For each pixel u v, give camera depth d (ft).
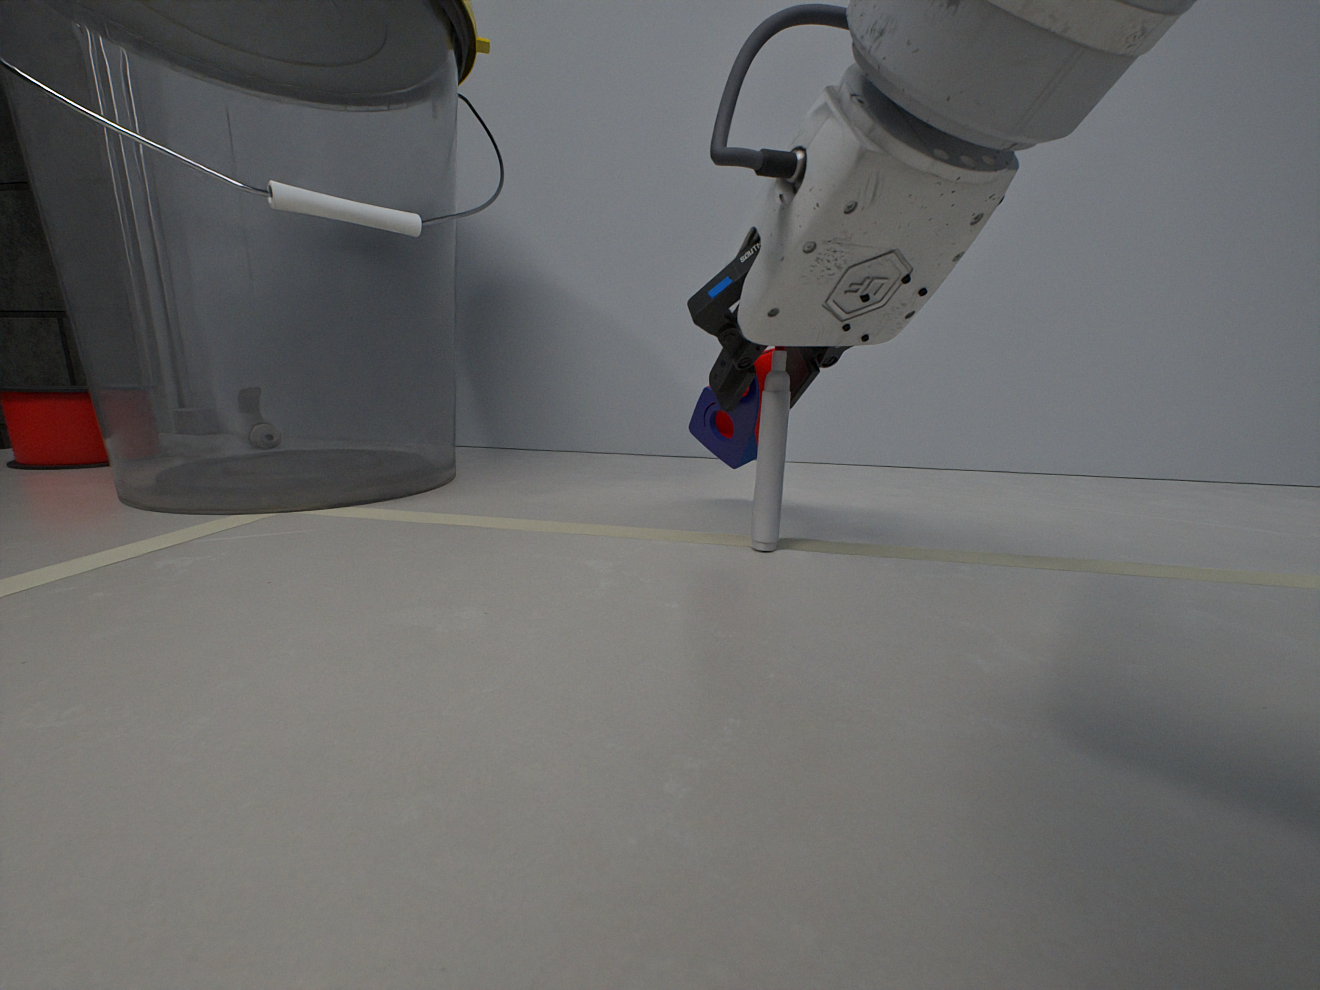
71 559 0.914
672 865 0.369
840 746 0.493
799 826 0.403
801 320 0.865
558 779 0.444
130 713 0.515
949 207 0.729
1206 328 1.870
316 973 0.297
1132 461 1.998
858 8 0.601
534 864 0.367
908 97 0.599
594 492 1.538
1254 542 1.194
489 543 1.055
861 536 1.166
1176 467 1.980
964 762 0.476
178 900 0.336
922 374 2.048
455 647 0.653
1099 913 0.342
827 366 1.082
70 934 0.315
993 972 0.306
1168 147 1.776
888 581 0.905
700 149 2.001
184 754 0.462
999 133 0.581
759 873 0.364
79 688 0.552
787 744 0.494
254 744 0.477
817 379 2.113
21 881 0.346
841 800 0.429
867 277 0.814
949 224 0.757
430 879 0.354
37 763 0.448
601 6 1.950
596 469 1.916
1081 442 2.012
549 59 2.015
